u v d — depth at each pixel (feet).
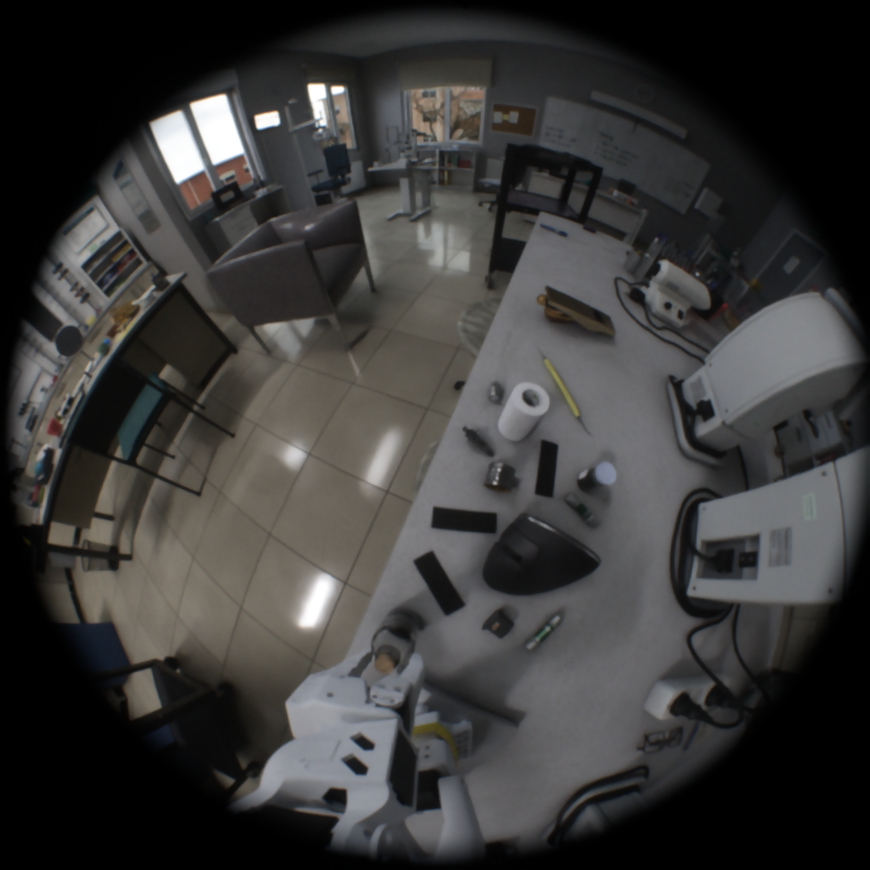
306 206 8.649
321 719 0.193
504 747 0.444
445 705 0.521
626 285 1.667
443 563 0.803
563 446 0.992
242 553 2.835
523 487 0.920
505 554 0.690
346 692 0.248
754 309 5.226
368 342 4.523
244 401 3.984
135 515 2.773
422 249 6.308
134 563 2.311
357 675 0.375
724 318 1.756
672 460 0.958
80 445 0.924
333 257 3.441
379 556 2.977
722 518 0.606
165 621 1.982
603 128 4.423
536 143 6.823
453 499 0.901
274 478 3.375
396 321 4.775
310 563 2.880
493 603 0.739
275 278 2.699
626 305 1.504
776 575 0.242
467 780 0.352
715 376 0.765
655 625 0.630
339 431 3.726
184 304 2.879
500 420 0.976
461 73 3.664
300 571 2.819
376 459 3.545
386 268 5.786
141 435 1.980
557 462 0.962
